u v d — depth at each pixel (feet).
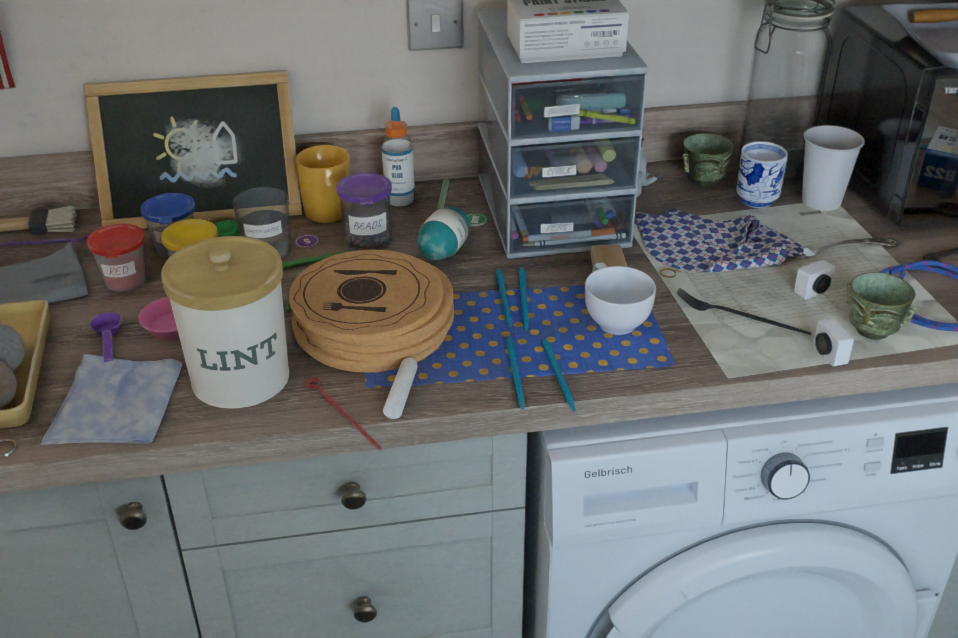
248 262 4.163
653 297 4.548
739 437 4.461
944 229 5.390
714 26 5.687
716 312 4.807
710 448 4.441
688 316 4.783
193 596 4.660
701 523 4.590
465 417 4.252
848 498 4.659
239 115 5.406
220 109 5.389
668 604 4.657
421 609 4.976
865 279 4.674
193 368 4.229
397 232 5.390
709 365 4.495
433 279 4.669
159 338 4.658
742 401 4.455
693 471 4.472
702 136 5.802
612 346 4.597
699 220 5.456
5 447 4.100
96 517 4.315
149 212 5.105
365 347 4.387
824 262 4.894
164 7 5.157
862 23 5.429
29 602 4.536
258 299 4.030
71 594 4.550
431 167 5.808
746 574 4.619
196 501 4.354
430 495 4.554
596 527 4.502
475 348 4.590
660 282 5.009
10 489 4.077
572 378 4.428
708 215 5.512
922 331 4.683
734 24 5.700
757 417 4.544
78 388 4.358
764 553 4.589
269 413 4.256
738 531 4.665
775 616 4.974
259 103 5.413
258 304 4.057
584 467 4.377
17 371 4.461
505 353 4.560
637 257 5.188
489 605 5.040
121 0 5.105
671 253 5.200
